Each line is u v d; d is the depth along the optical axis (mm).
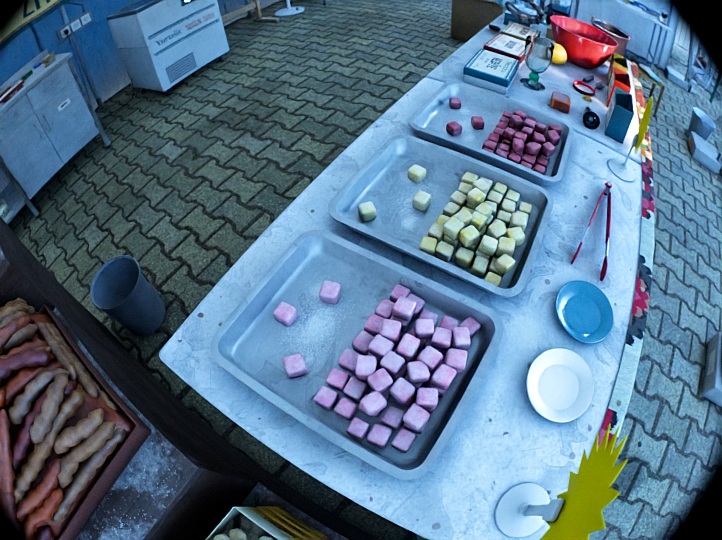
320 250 655
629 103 794
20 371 414
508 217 650
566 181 729
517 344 542
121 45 2258
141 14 1903
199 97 2492
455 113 876
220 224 1732
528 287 595
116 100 2770
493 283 577
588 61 1013
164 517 464
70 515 402
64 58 1573
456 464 453
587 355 515
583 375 489
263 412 516
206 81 2645
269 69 2626
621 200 692
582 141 810
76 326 749
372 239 673
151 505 463
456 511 414
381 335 524
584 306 559
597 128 846
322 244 645
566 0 1268
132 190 1965
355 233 683
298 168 1902
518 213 621
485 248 594
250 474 806
